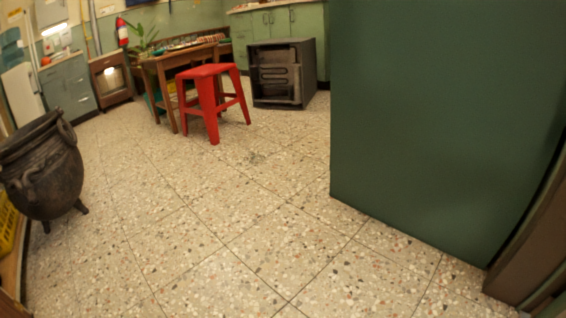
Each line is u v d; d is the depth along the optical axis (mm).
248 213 892
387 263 661
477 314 445
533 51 284
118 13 2094
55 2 1391
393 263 657
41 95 1740
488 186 480
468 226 560
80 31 1876
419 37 463
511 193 434
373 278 623
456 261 615
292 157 1208
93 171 1211
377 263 666
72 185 758
